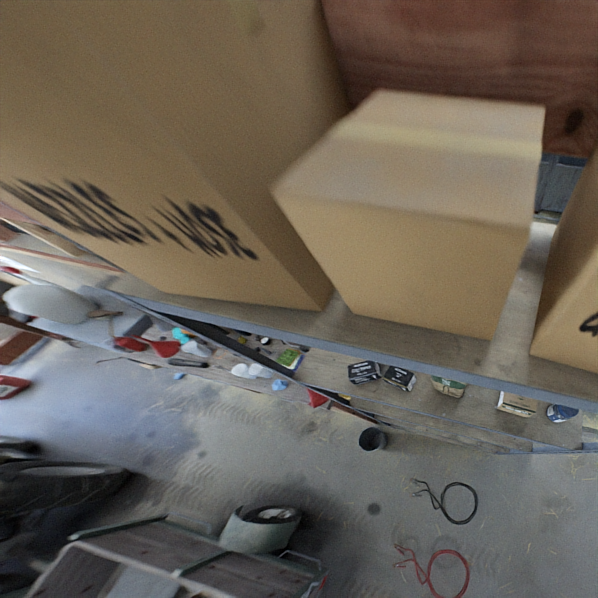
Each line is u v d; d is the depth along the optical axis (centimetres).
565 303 20.4
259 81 19.4
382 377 74.2
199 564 111.1
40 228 103.8
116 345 132.9
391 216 16.7
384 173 18.3
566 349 25.6
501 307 23.4
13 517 146.5
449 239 17.4
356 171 18.4
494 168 18.9
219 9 16.1
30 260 133.6
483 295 22.3
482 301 23.2
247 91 18.6
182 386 217.9
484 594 153.3
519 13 22.8
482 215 15.9
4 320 206.5
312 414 207.0
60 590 108.1
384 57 27.6
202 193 17.7
